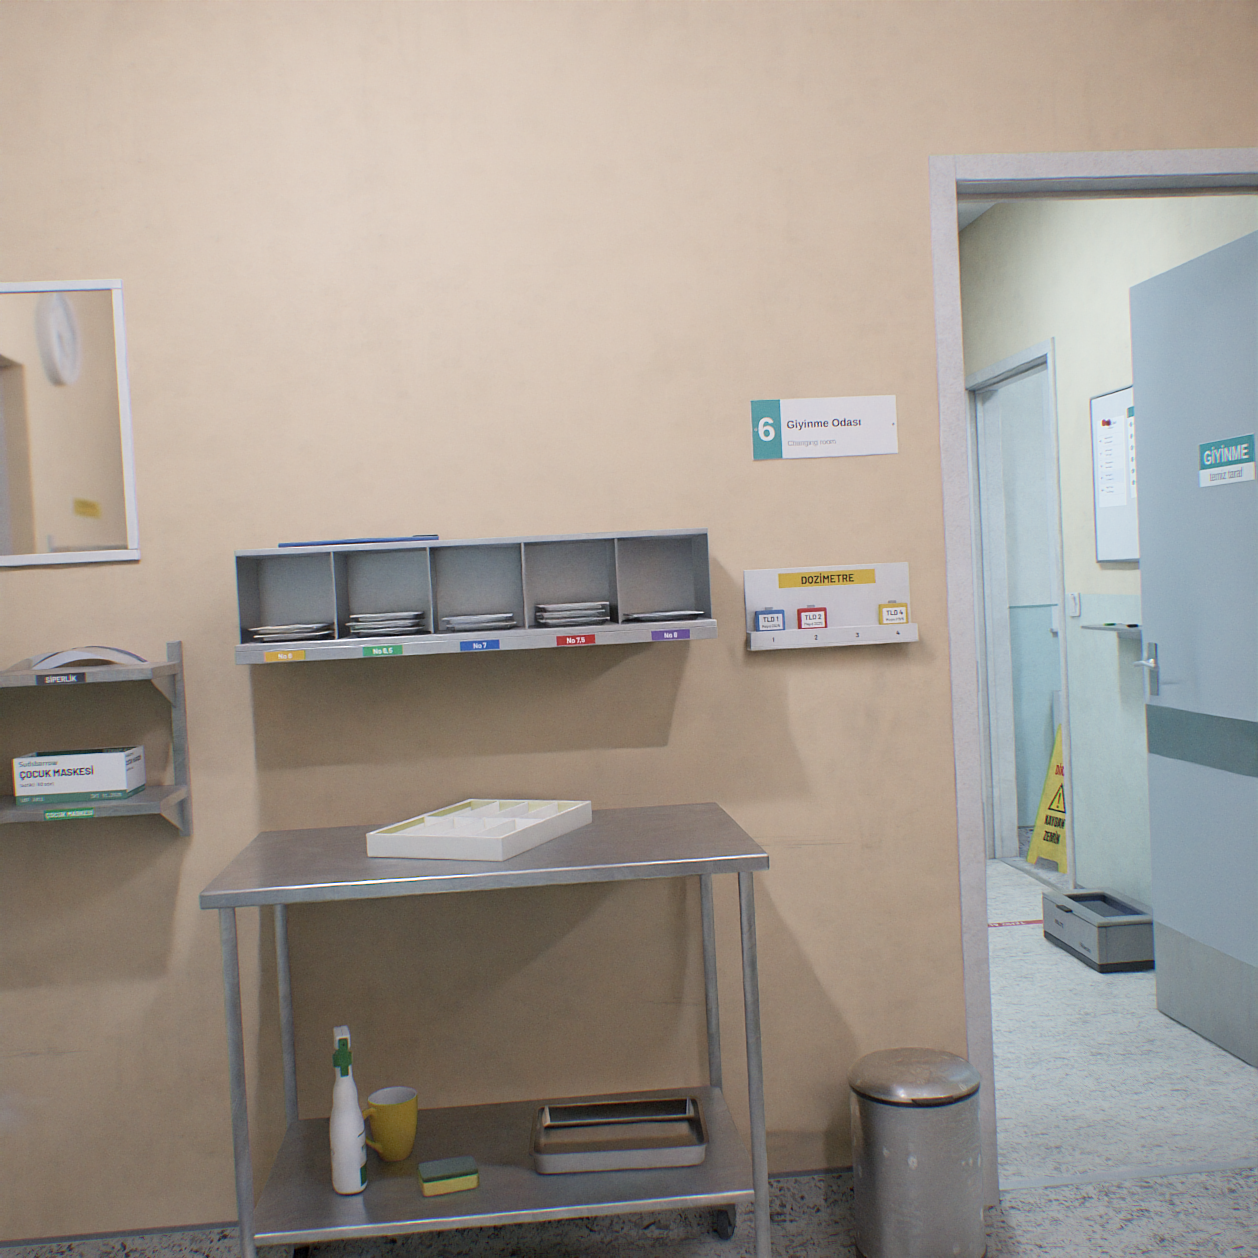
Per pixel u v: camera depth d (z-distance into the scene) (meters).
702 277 2.774
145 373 2.685
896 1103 2.557
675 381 2.775
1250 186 2.948
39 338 2.659
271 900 2.167
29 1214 2.712
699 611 2.725
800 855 2.825
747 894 2.255
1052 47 2.822
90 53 2.659
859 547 2.817
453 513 2.744
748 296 2.783
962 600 2.831
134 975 2.716
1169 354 3.774
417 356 2.729
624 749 2.787
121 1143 2.723
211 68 2.679
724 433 2.786
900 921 2.847
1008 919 5.174
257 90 2.688
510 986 2.781
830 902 2.833
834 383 2.803
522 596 2.738
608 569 2.742
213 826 2.721
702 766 2.802
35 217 2.659
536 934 2.783
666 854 2.268
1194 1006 3.830
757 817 2.815
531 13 2.729
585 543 2.764
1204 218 4.046
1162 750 3.928
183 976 2.724
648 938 2.803
